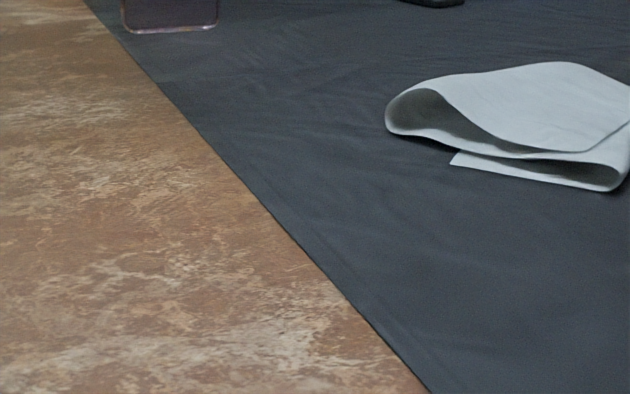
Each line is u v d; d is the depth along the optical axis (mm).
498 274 326
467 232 359
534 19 762
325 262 333
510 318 297
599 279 323
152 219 368
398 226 363
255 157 433
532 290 315
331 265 330
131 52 624
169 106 511
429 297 309
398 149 447
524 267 331
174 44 647
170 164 426
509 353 277
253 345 282
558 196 395
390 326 291
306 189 397
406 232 358
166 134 466
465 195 394
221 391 258
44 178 407
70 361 270
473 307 303
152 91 539
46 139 457
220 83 552
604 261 336
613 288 317
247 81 557
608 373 267
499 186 405
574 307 304
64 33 687
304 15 749
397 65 600
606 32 725
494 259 337
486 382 262
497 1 836
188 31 687
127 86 549
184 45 644
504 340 284
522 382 262
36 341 280
